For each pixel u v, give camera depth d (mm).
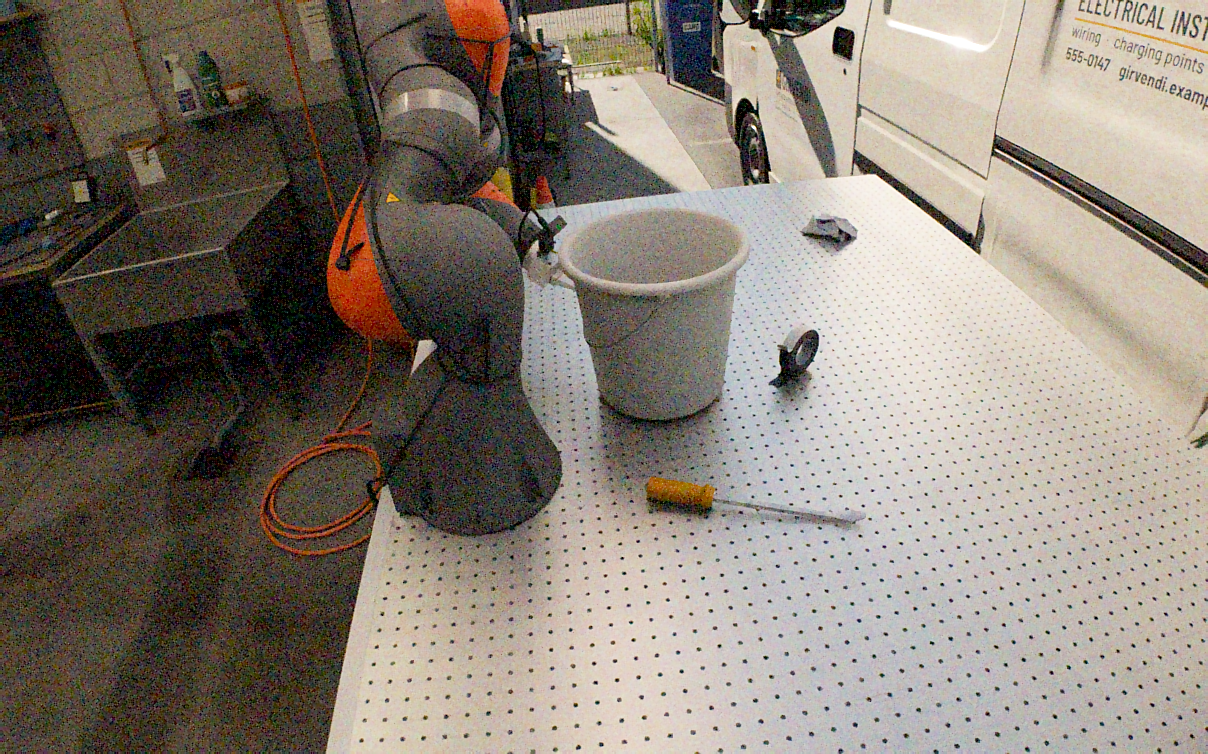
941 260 1427
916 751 586
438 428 842
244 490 2283
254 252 2368
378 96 861
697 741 634
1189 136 895
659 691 687
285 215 2674
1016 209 1419
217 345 2458
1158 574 691
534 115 4996
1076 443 904
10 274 2172
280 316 2886
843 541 826
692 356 982
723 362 1056
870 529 836
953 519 827
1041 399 999
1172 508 769
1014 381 1046
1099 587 697
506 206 1200
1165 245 992
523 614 791
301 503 2203
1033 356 1096
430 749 651
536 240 1204
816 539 835
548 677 715
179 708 1549
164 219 2723
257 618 1801
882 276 1393
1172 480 809
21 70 2269
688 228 1099
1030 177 1350
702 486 941
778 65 2966
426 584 842
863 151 2230
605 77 7947
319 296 2982
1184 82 886
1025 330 1166
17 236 2544
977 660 656
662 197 1897
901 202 1724
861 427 1002
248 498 2245
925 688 641
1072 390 1006
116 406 2716
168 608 1842
